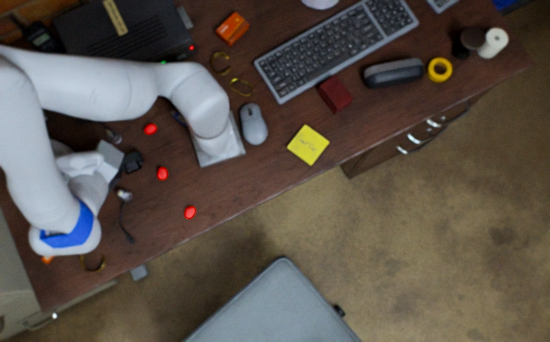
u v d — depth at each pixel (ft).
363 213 6.121
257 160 3.784
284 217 6.119
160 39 3.791
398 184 6.198
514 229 6.062
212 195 3.728
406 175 6.222
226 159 3.761
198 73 2.740
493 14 4.036
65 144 3.825
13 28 3.910
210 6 4.074
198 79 2.719
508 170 6.225
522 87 6.465
